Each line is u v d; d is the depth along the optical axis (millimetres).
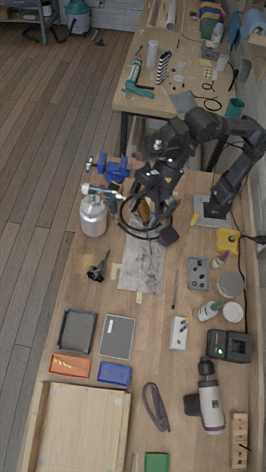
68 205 2131
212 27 1840
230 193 942
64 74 2951
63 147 2414
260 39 1046
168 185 629
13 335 1651
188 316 908
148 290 934
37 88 2797
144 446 720
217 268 989
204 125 539
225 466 704
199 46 1779
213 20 1899
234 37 1411
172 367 829
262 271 965
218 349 817
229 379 823
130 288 932
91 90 2838
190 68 1621
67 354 821
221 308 930
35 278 1835
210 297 945
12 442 1373
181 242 1038
